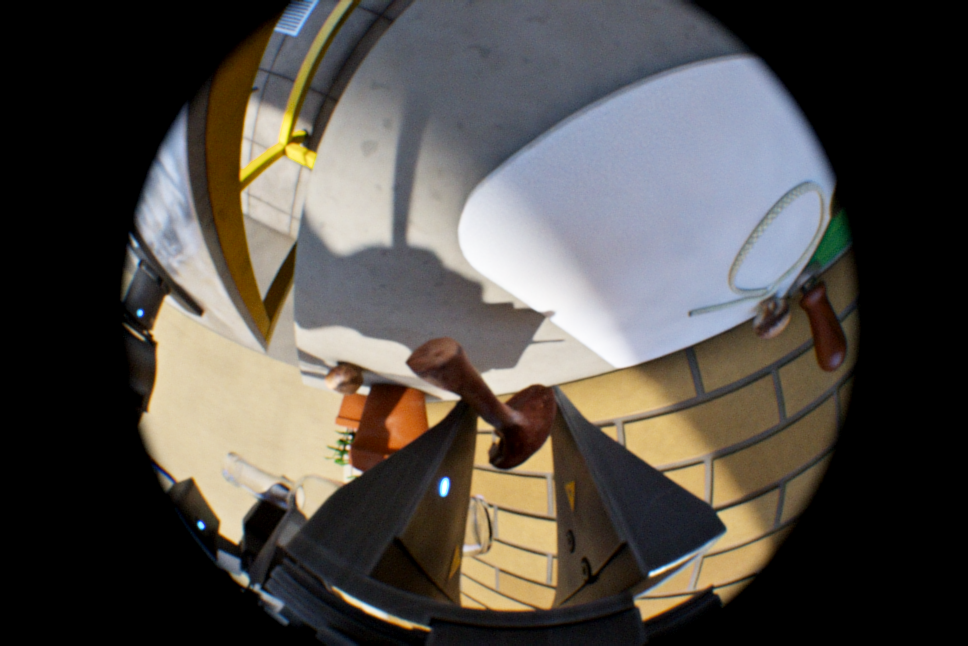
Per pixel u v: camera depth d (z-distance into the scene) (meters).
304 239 0.058
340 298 0.094
